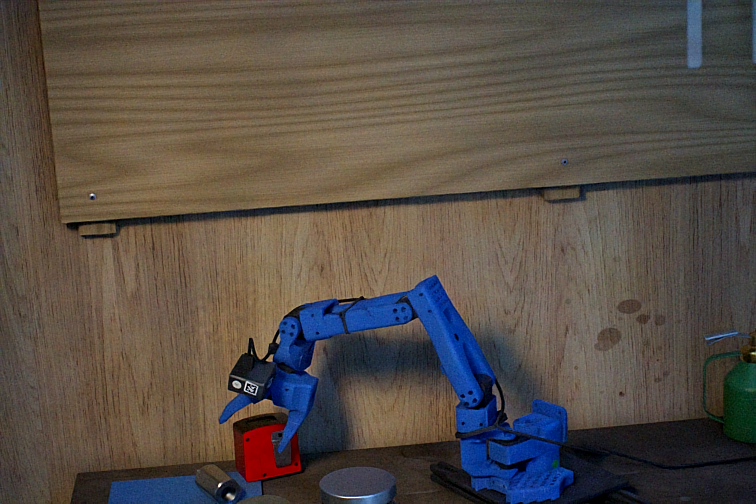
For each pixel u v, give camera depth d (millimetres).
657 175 1802
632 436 1856
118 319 1820
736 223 1866
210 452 1874
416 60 1740
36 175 1766
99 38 1698
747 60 1778
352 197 1773
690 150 1798
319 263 1827
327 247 1823
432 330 1612
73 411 1843
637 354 1897
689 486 1703
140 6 1694
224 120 1735
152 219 1793
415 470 1794
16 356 1819
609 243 1856
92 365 1831
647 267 1869
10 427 1840
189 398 1853
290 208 1806
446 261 1842
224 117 1734
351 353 1859
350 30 1724
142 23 1699
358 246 1826
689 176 1808
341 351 1857
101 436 1855
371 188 1772
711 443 1821
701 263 1875
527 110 1767
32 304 1805
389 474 1473
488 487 1662
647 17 1753
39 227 1782
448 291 1851
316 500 1725
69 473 1863
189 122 1732
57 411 1841
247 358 1641
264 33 1715
